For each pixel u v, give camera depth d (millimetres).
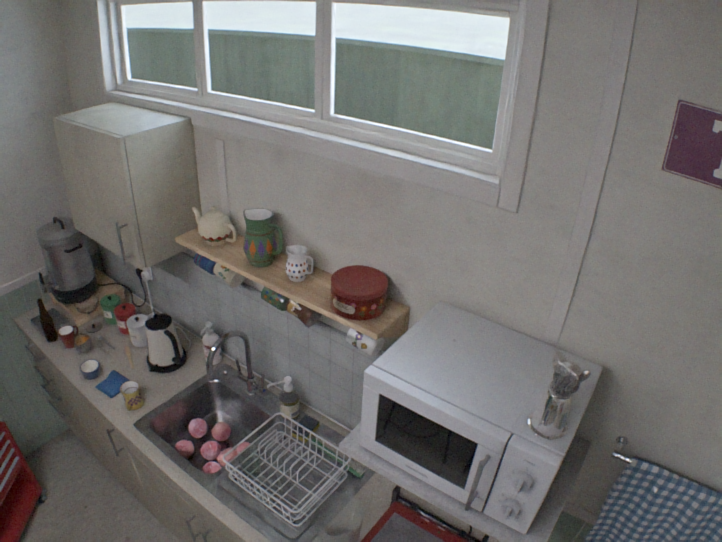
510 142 1089
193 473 1677
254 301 1931
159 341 2057
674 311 1004
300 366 1919
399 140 1357
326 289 1536
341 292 1375
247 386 2018
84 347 2161
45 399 2678
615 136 949
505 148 1107
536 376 1105
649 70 854
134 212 1674
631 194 974
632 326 1081
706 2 735
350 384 1777
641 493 1145
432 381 1088
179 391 2028
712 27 747
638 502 1156
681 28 783
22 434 2592
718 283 920
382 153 1315
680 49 801
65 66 2191
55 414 2763
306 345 1841
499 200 1164
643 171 940
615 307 1091
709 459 1060
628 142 937
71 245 2224
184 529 1992
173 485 1773
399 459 1168
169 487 1823
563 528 1443
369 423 1180
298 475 1709
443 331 1243
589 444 1257
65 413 2576
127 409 1864
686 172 878
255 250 1587
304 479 1695
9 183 2159
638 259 1017
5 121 2039
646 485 1129
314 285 1552
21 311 2409
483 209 1207
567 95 976
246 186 1705
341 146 1383
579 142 1001
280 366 2005
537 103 1022
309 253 1646
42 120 2195
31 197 2281
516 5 998
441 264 1348
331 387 1853
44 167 2289
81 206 1922
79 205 1932
